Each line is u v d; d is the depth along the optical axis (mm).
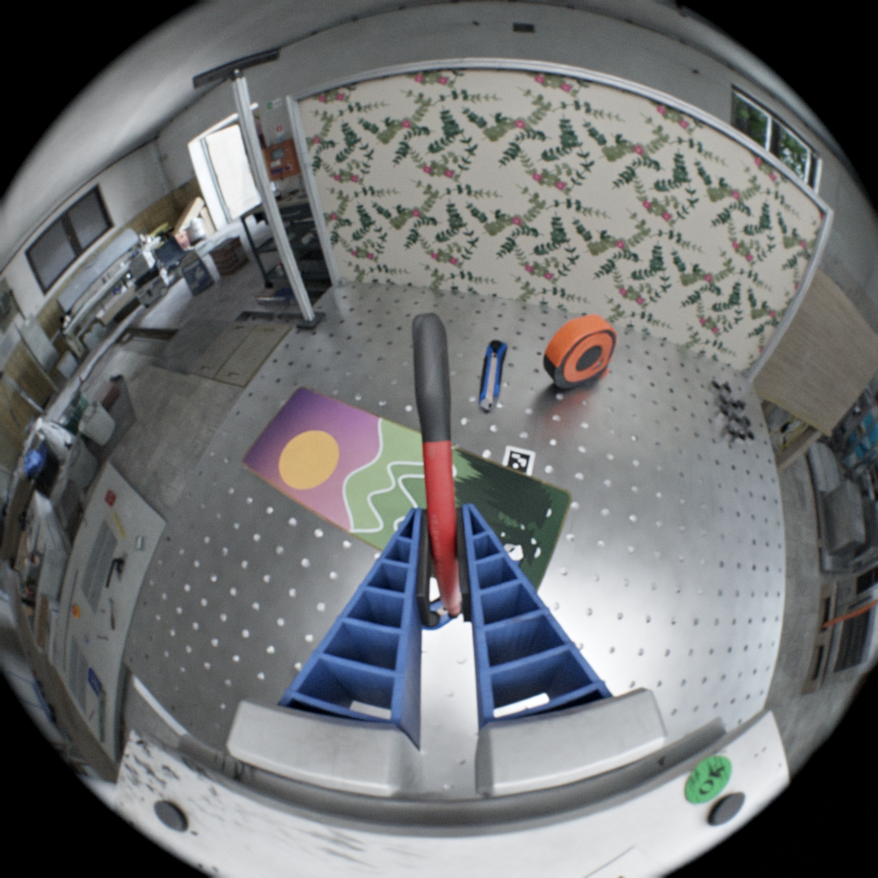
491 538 76
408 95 369
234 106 2227
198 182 3577
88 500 1454
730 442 491
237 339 2165
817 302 342
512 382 602
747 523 394
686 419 531
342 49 1575
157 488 1501
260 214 2125
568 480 487
